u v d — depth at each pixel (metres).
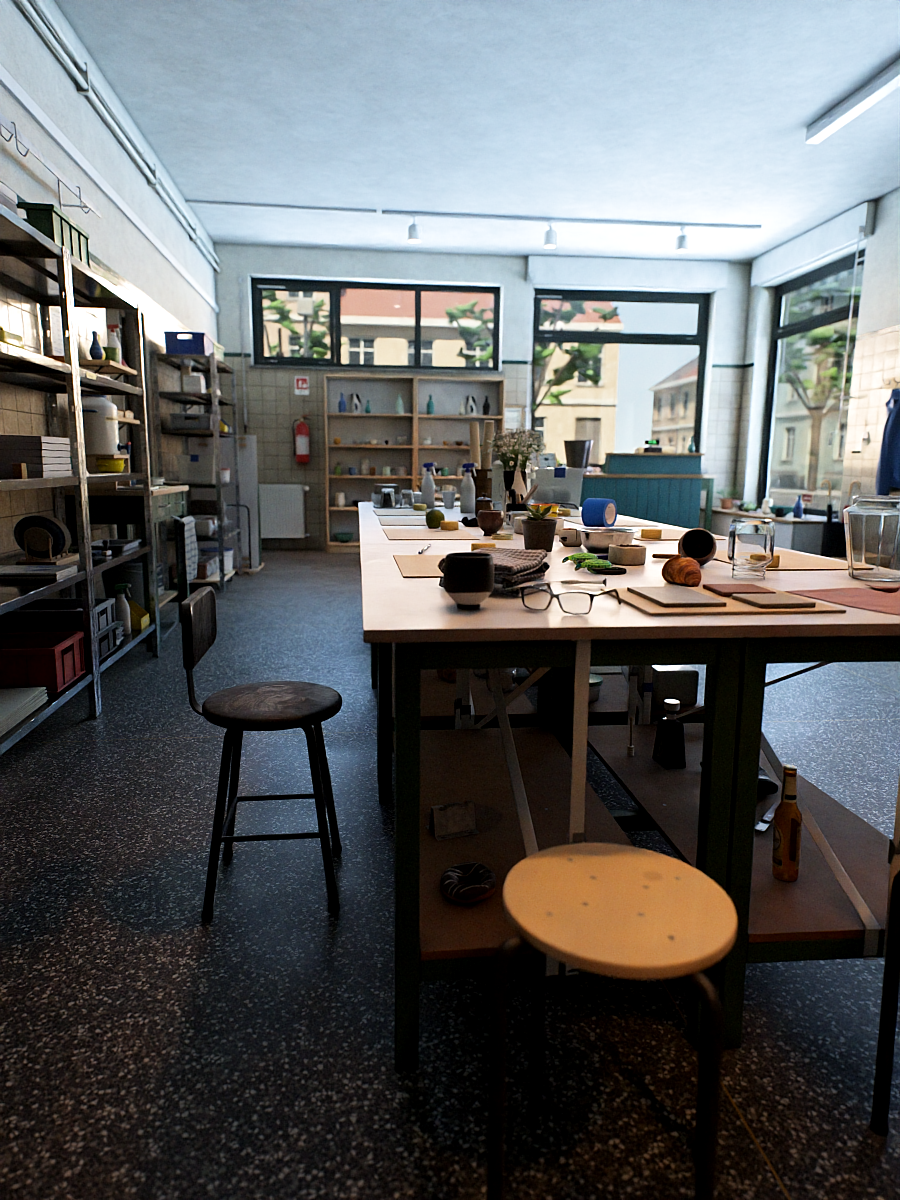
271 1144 1.241
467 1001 1.561
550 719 2.480
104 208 4.949
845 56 4.697
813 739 3.064
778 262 8.629
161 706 3.385
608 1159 1.221
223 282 8.761
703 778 1.385
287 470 9.162
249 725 1.758
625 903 1.054
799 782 2.091
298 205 7.386
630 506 7.263
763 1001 1.577
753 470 9.517
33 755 2.825
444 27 4.379
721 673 1.328
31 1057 1.420
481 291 9.239
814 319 8.396
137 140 5.741
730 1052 1.441
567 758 2.235
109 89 5.119
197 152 6.177
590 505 3.064
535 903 1.050
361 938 1.759
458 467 9.361
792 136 5.799
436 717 2.596
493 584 1.357
